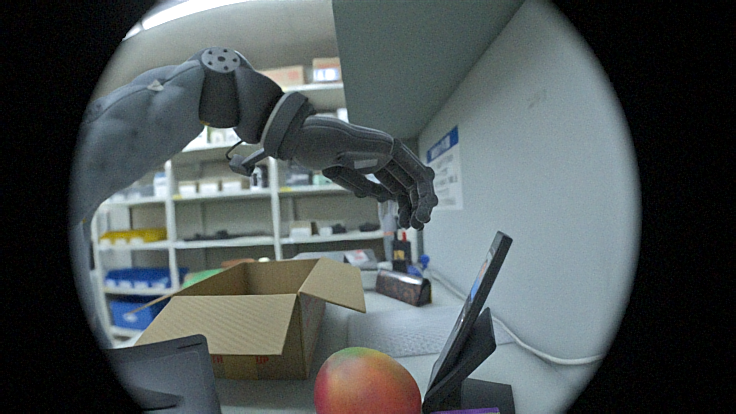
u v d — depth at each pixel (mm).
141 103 152
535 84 313
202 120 209
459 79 544
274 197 1865
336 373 224
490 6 317
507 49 364
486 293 231
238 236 2096
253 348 247
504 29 362
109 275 2018
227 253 2336
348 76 519
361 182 286
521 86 345
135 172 165
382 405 193
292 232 1910
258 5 1477
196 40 1720
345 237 1856
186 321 282
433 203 254
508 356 343
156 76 163
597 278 232
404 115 763
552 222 306
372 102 658
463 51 436
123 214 2362
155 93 160
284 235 2188
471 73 502
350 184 279
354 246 2305
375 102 659
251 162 275
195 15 1459
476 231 538
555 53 264
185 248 2347
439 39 402
